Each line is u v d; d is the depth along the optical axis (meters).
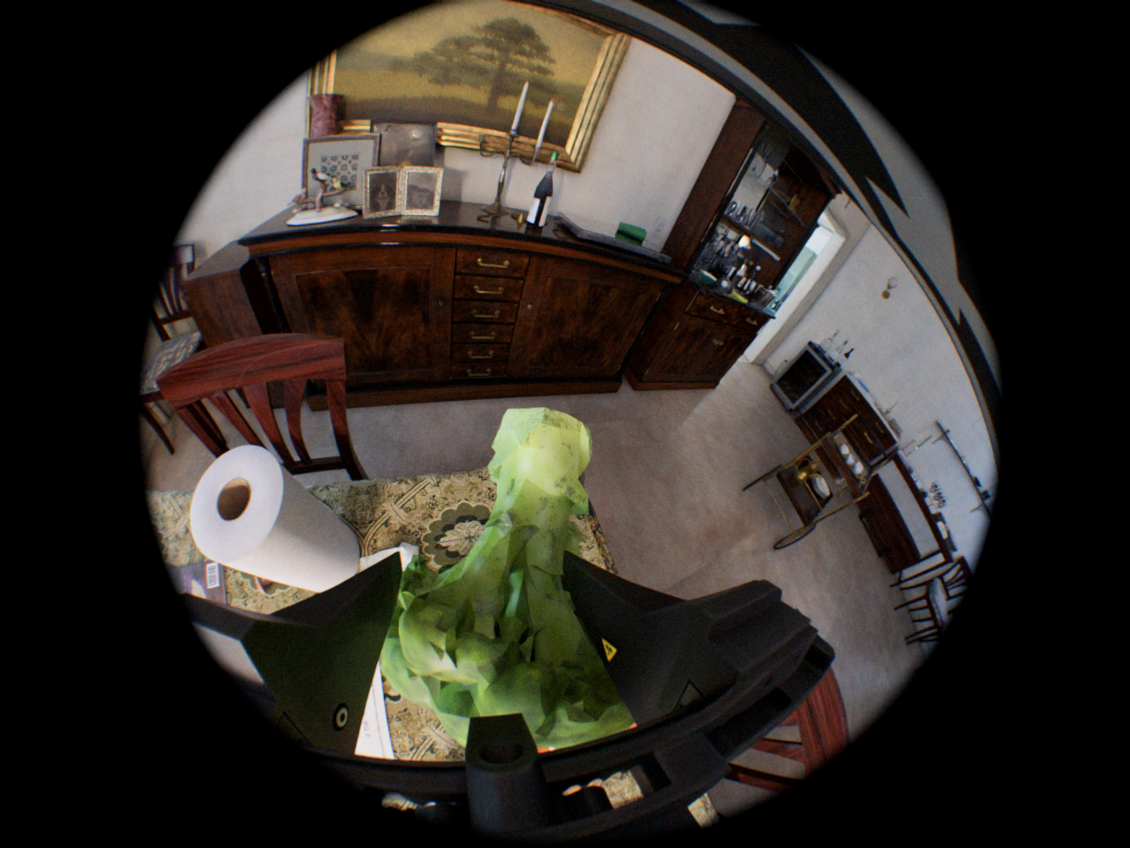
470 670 0.066
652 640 0.058
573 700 0.063
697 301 1.513
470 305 1.114
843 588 1.417
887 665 0.941
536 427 0.133
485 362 1.408
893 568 1.625
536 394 1.704
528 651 0.080
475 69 0.579
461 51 0.495
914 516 1.626
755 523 1.603
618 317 1.462
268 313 0.775
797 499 1.450
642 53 0.630
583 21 0.469
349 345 1.011
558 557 0.122
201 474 0.652
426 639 0.068
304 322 0.820
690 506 1.540
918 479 1.634
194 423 0.277
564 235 1.028
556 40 0.539
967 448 1.113
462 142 0.814
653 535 1.349
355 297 0.866
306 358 0.400
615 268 1.162
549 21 0.459
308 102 0.385
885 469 2.023
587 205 1.290
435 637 0.069
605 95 0.771
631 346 1.700
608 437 1.692
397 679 0.068
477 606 0.089
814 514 1.415
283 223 0.551
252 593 0.212
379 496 0.399
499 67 0.598
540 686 0.060
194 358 0.245
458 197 1.051
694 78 0.740
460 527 0.423
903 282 1.599
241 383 0.342
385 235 0.724
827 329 2.611
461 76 0.587
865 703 0.732
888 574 1.667
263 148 0.429
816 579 1.419
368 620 0.059
